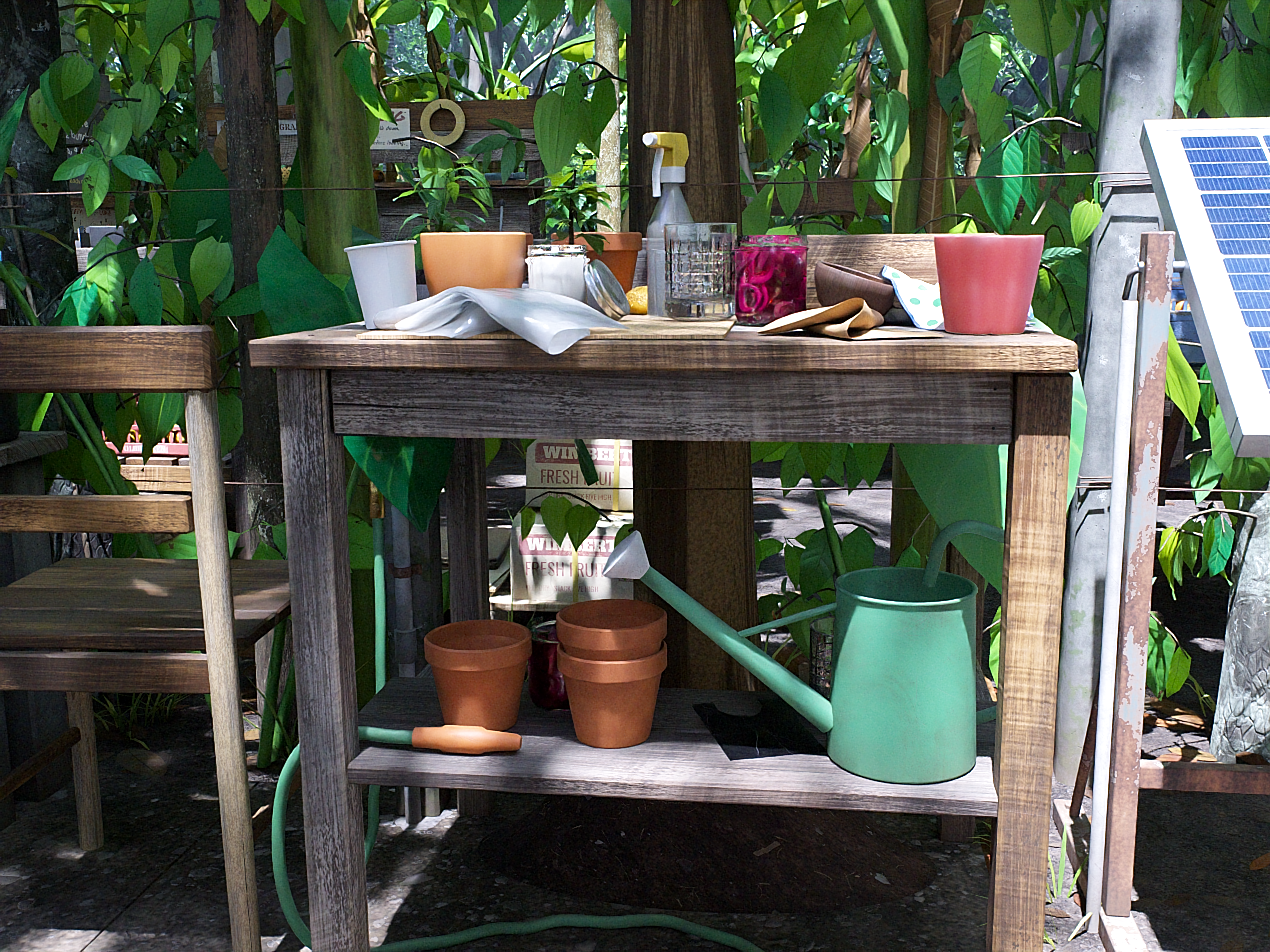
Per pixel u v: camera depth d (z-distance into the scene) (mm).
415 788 1922
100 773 2128
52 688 1453
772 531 3896
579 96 2109
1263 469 2015
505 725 1454
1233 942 1592
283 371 1282
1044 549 1207
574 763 1363
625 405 1249
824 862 1702
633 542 1314
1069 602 2031
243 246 2102
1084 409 1694
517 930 1612
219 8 2056
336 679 1336
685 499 2075
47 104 2084
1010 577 1218
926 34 2000
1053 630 1219
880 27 2045
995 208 1979
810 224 2236
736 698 1554
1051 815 1952
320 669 1336
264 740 2132
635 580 2164
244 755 1440
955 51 1973
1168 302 1458
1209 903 1689
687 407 1240
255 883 1477
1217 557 1978
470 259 1399
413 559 1881
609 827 1742
